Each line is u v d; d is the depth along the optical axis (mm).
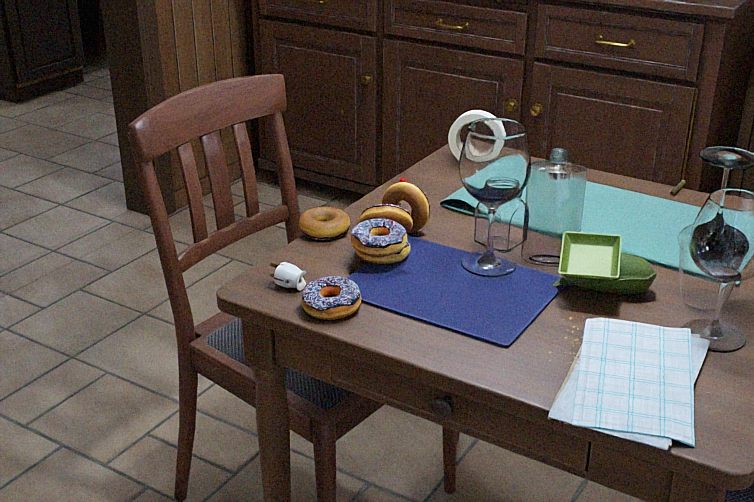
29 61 4585
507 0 2870
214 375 1832
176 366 2580
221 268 3092
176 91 3352
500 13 2884
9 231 3337
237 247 3230
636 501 2106
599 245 1422
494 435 1283
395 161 3310
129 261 3137
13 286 2979
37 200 3580
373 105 3269
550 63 2883
